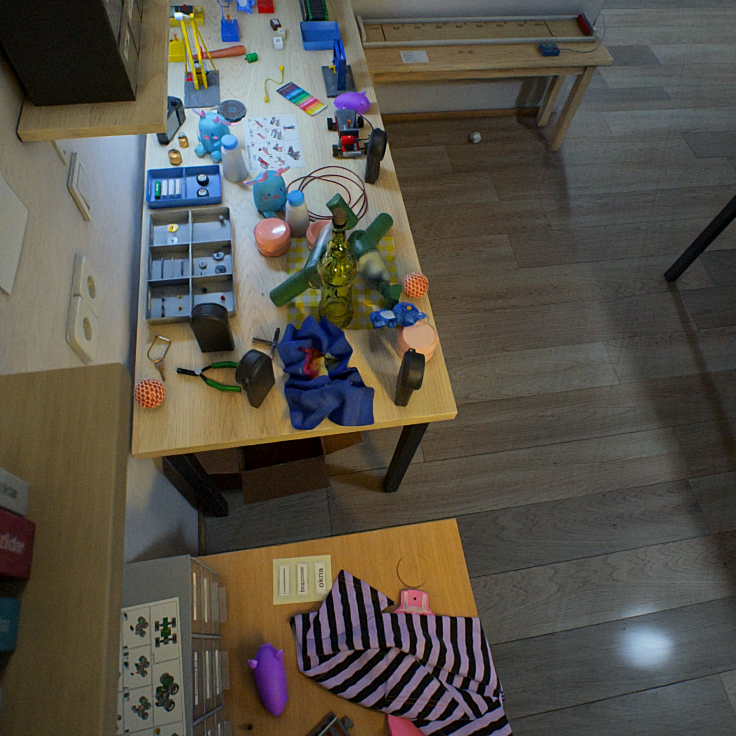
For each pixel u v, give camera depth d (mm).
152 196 1320
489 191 2461
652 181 2564
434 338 1112
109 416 310
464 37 2166
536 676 1538
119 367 325
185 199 1290
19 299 690
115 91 748
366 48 2097
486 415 1924
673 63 3054
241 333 1154
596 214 2434
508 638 1582
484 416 1921
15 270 675
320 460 1617
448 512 1751
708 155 2684
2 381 316
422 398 1106
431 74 2160
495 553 1697
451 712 842
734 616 1645
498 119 2710
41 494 286
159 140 1403
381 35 2137
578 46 2202
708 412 1983
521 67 2141
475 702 859
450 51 2127
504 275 2233
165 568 721
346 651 892
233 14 1718
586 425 1928
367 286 1232
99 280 958
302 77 1583
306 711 852
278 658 849
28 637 254
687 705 1522
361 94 1488
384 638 876
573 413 1948
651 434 1926
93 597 264
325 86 1556
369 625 900
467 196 2437
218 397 1080
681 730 1491
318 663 884
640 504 1800
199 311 1020
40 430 303
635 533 1752
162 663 667
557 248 2322
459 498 1775
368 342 1162
